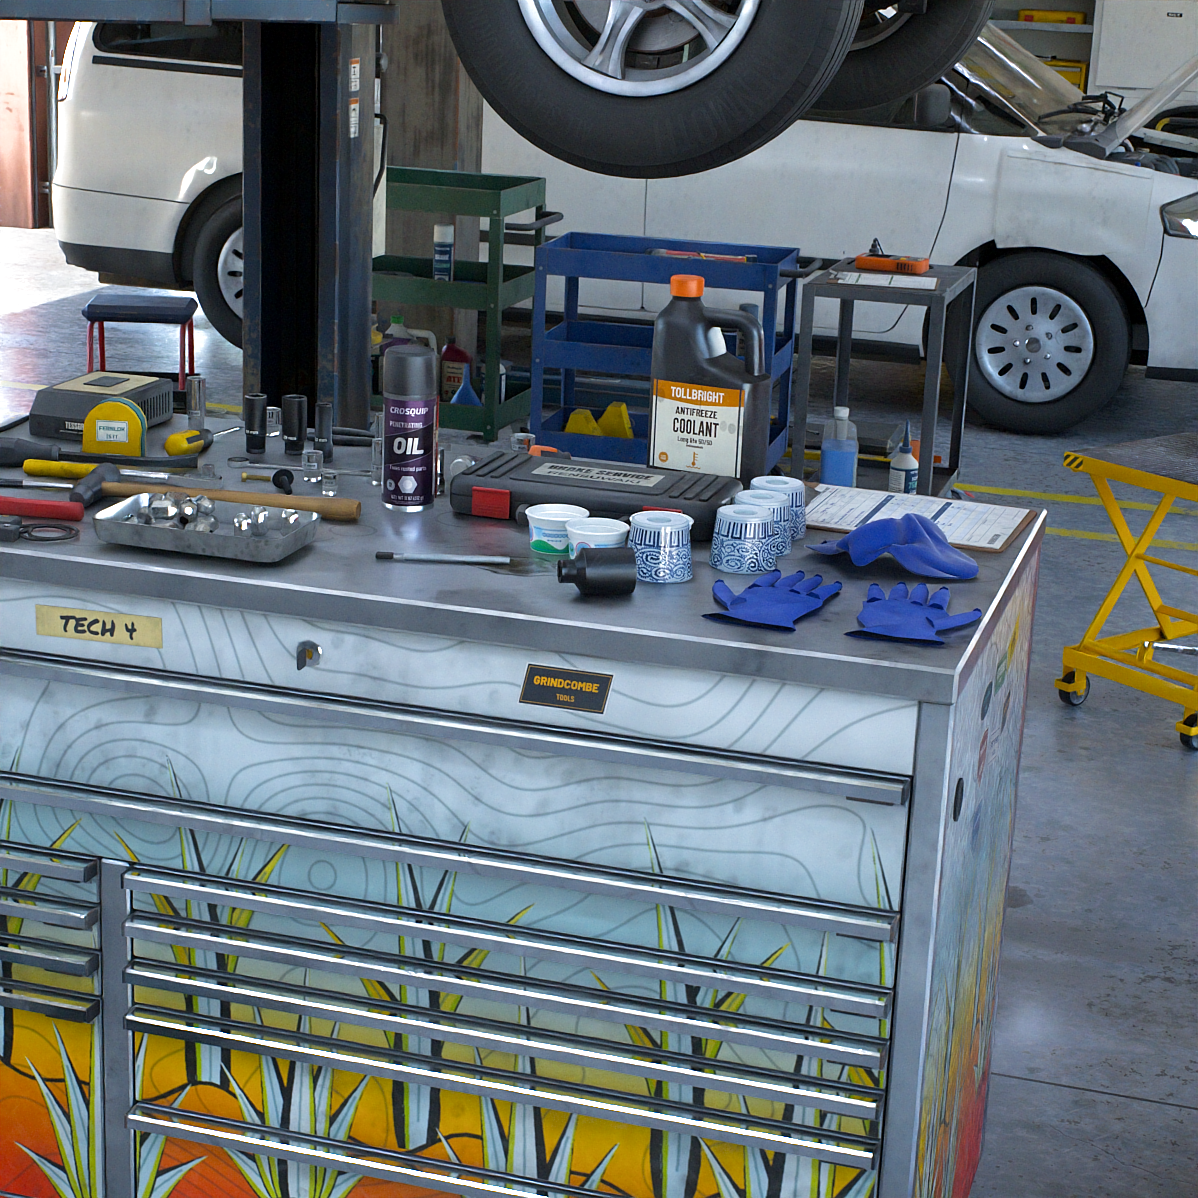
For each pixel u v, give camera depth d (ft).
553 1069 8.869
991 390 29.213
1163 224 28.510
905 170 28.798
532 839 8.649
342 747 8.784
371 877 8.888
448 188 25.097
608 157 13.396
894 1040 8.426
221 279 31.877
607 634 8.307
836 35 12.942
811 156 29.093
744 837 8.400
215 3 14.041
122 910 9.249
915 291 22.608
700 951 8.565
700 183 29.518
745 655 8.176
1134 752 18.217
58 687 9.081
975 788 8.999
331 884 8.947
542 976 8.782
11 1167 9.738
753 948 8.500
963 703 8.322
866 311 29.383
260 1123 9.320
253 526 9.098
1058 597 22.296
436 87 27.737
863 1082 8.507
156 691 8.856
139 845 9.155
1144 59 42.502
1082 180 28.237
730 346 25.659
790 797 8.309
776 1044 8.473
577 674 8.427
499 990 8.750
